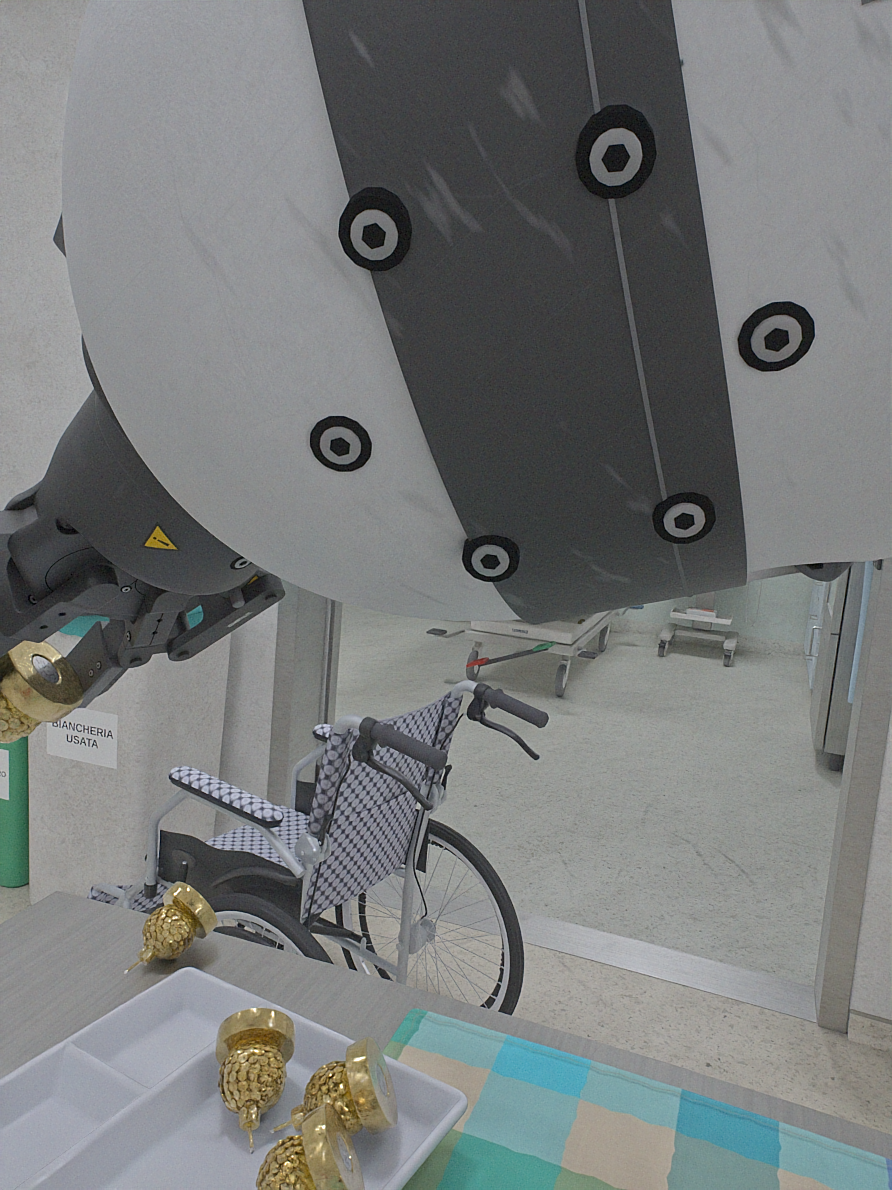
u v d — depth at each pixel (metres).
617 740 4.124
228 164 0.077
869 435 0.082
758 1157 0.467
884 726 2.043
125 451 0.271
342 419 0.084
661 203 0.071
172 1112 0.444
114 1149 0.419
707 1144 0.472
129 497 0.277
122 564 0.291
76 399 2.640
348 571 0.099
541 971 2.273
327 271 0.078
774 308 0.074
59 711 0.371
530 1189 0.434
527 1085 0.499
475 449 0.084
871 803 2.071
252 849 1.882
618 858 2.932
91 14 0.088
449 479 0.086
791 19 0.066
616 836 3.096
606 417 0.081
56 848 2.318
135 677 2.165
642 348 0.077
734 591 6.318
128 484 0.275
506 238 0.074
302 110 0.075
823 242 0.071
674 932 2.514
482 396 0.080
